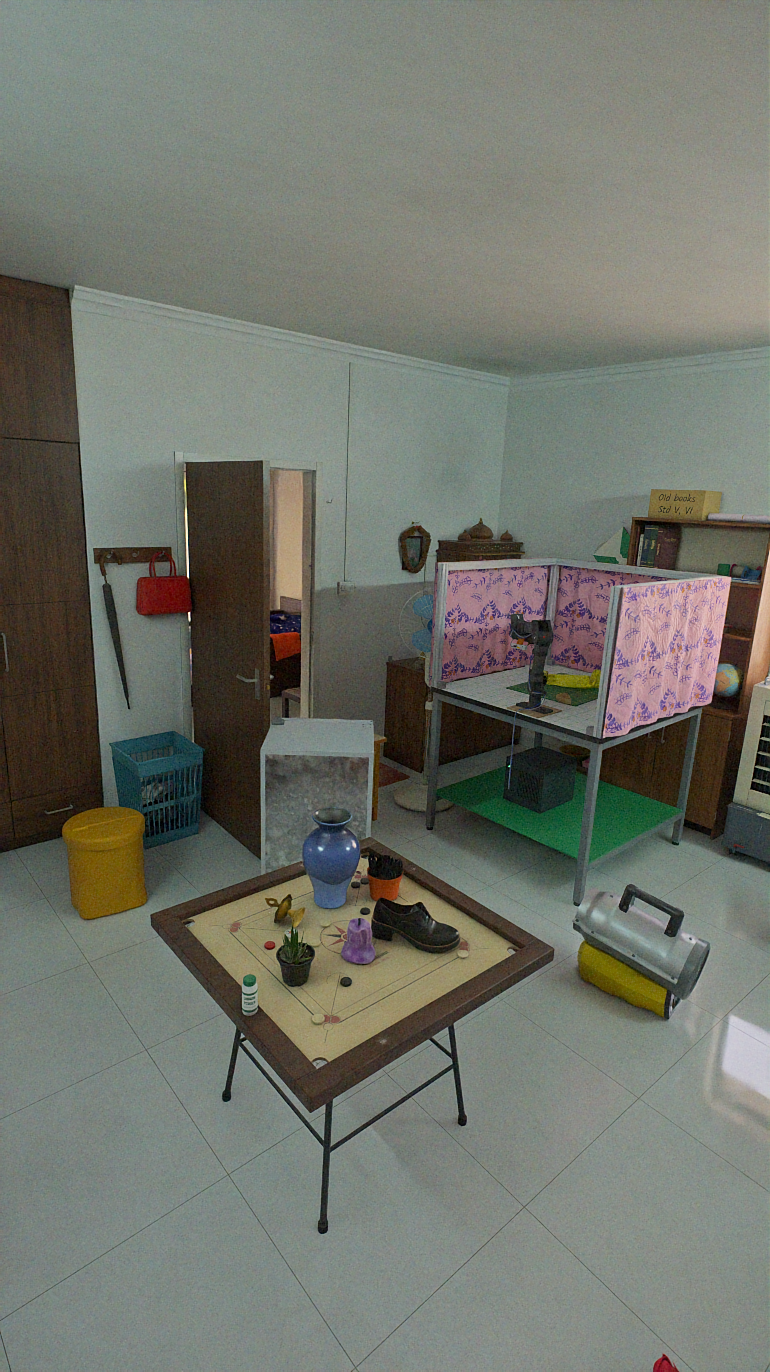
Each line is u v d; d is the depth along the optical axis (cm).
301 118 172.8
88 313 341.2
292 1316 169.4
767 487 407.9
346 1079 157.5
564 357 443.3
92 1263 179.1
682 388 437.3
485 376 511.1
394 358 456.3
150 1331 165.2
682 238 239.3
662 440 451.5
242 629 357.8
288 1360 160.8
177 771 415.4
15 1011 262.8
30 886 344.0
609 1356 164.2
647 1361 163.5
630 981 275.9
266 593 336.7
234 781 388.9
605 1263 184.3
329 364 432.9
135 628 390.7
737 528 422.9
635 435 464.9
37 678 361.2
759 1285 180.6
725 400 419.0
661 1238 191.2
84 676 376.4
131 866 324.5
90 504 361.1
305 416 430.1
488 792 419.8
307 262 281.1
